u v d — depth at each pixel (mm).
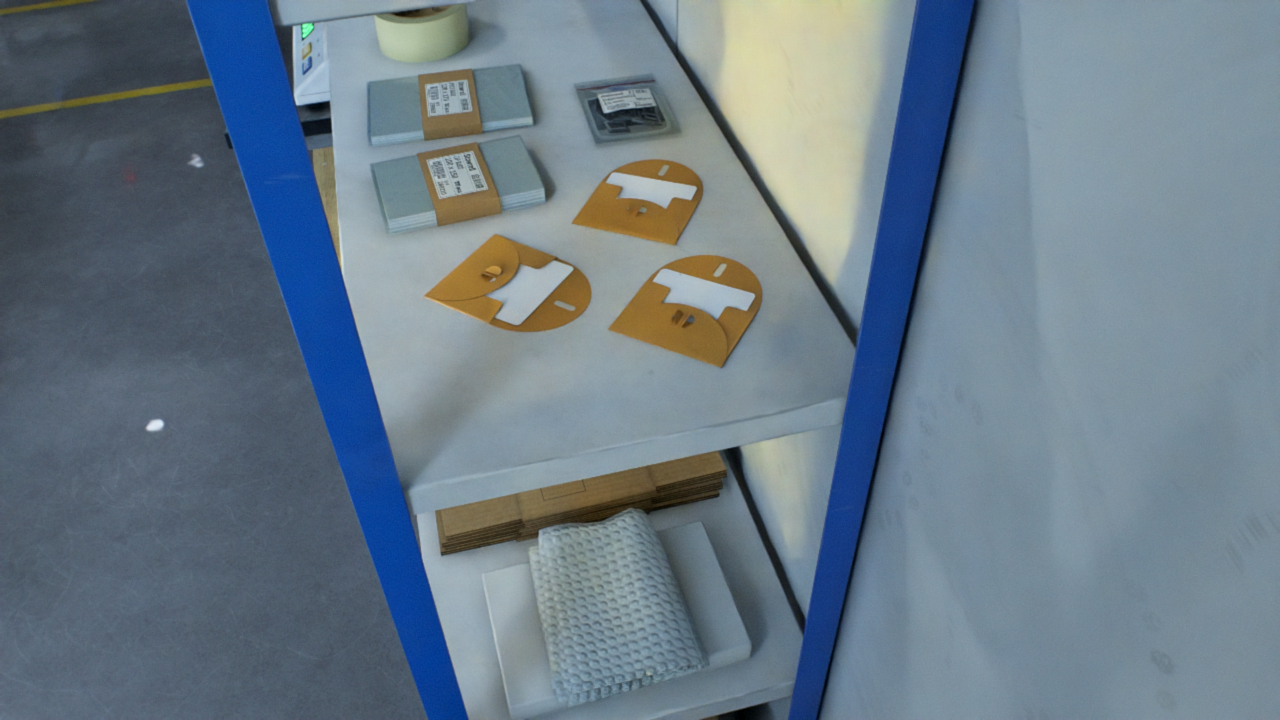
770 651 1077
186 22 3658
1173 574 485
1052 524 585
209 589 1871
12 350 2366
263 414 2199
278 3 457
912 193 630
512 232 914
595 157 1003
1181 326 449
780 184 932
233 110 481
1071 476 557
